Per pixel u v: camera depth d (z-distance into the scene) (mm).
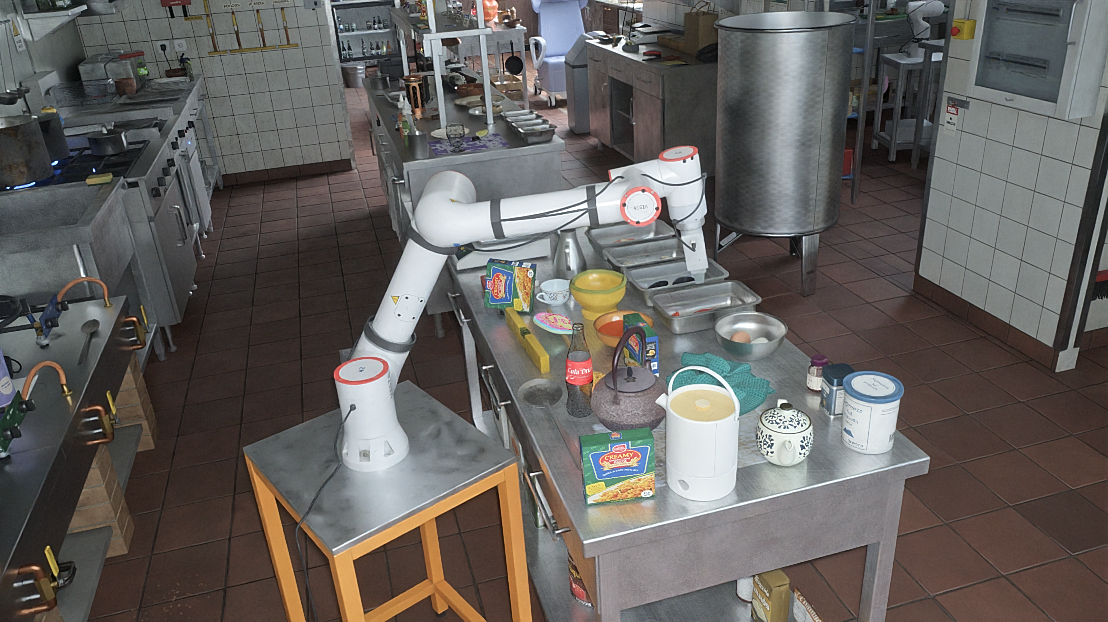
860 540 1690
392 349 1880
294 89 6714
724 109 4133
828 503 1622
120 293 3981
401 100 4059
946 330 3907
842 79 3944
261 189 6711
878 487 1643
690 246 1754
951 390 3440
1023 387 3429
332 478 1814
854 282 4448
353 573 1655
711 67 5545
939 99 3897
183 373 3965
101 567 2606
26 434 2370
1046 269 3470
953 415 3277
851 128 7354
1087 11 2939
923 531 2696
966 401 3360
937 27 7827
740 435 1707
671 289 2254
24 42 4948
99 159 4342
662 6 6728
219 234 5767
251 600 2594
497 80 8704
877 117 6544
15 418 2250
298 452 1911
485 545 2758
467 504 2957
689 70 5511
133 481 3200
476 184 3871
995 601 2416
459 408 3538
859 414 1598
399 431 1865
